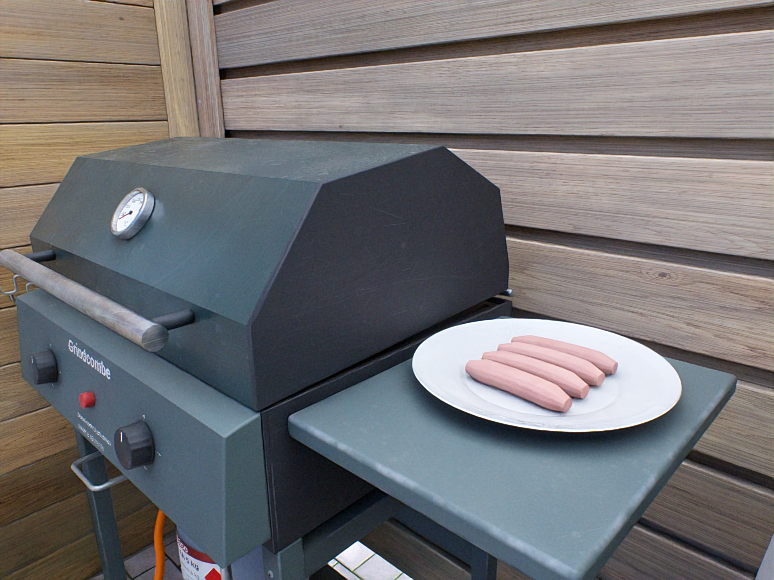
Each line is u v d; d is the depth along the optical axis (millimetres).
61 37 1190
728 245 704
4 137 1152
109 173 815
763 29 647
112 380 658
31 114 1178
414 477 447
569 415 524
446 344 660
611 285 817
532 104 837
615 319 825
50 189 1230
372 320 608
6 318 1217
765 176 661
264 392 519
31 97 1172
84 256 746
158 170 728
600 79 762
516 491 428
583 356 604
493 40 879
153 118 1360
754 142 677
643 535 871
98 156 894
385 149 654
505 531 388
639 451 476
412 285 646
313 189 524
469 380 595
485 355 614
